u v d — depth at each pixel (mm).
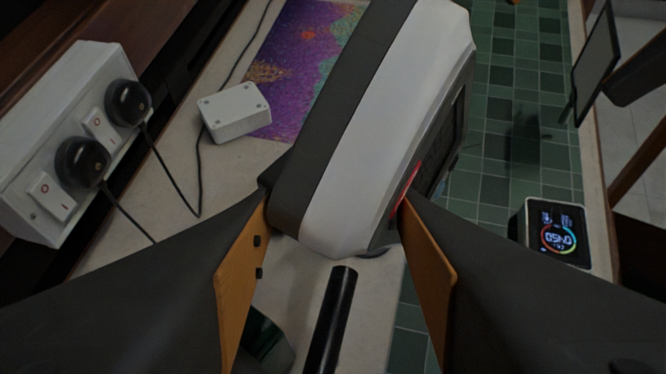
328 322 361
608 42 515
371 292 522
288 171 125
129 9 485
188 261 85
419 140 127
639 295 71
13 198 335
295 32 824
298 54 786
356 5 871
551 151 639
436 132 137
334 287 379
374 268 540
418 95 117
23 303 69
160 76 664
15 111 366
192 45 735
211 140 671
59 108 365
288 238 568
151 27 528
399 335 490
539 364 55
